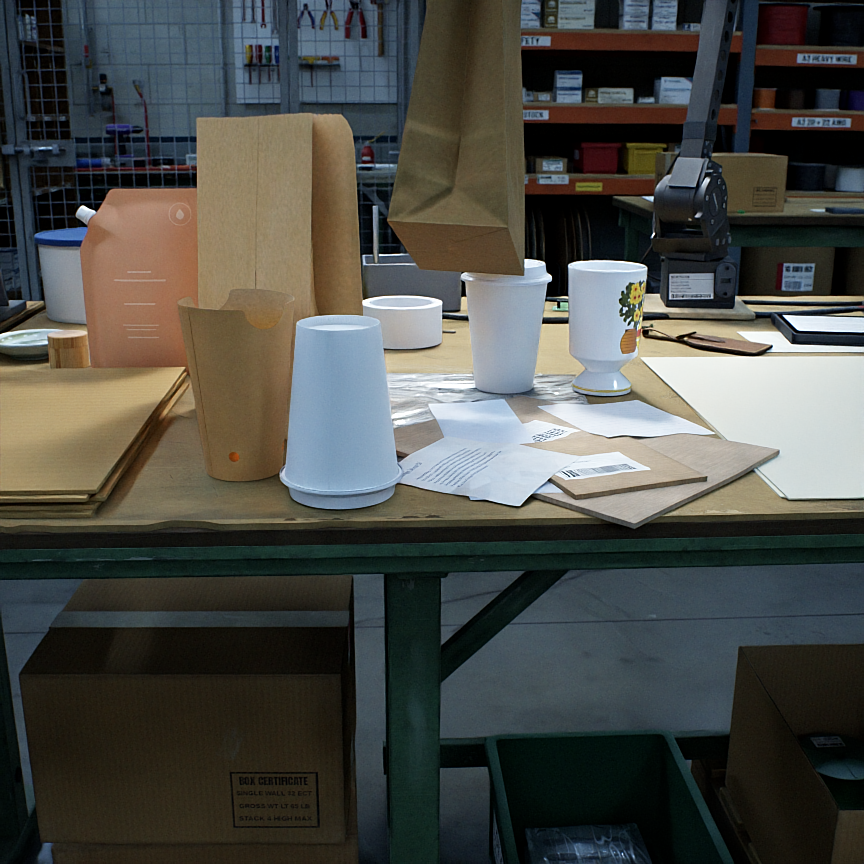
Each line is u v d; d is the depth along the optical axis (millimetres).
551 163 5264
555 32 5070
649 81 5780
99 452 843
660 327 1451
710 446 912
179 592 1543
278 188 891
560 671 2338
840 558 802
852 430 968
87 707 1329
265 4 5548
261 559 777
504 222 891
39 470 800
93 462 819
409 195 912
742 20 5111
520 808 1727
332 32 5606
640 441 929
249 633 1424
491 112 912
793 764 1417
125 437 883
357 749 2047
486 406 1035
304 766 1358
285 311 811
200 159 994
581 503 781
